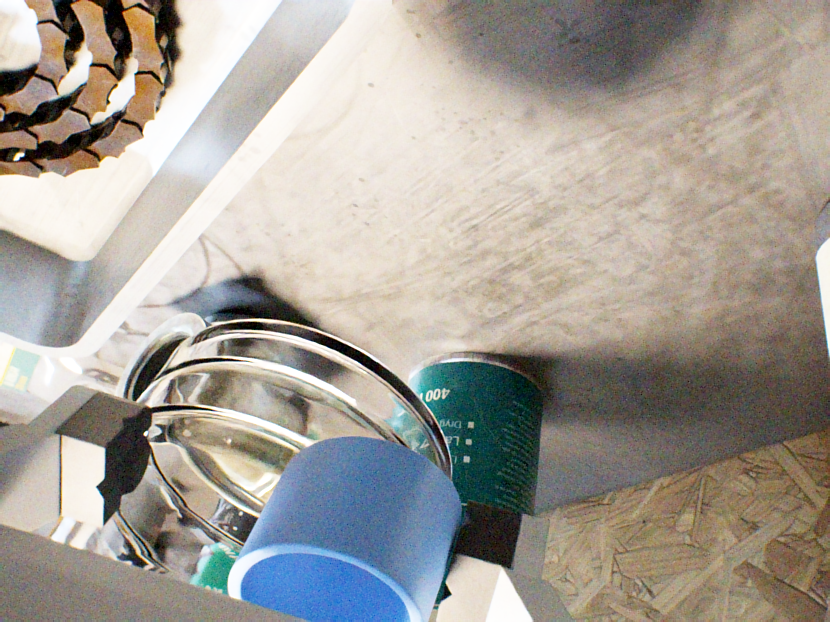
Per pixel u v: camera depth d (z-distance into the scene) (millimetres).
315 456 153
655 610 469
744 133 290
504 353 418
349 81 296
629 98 285
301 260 381
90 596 117
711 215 324
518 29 270
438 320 403
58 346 378
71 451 160
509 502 389
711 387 417
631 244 343
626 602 486
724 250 338
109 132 313
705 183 311
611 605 493
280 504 148
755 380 407
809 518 424
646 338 392
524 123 300
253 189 347
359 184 337
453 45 278
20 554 121
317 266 383
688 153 301
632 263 352
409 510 143
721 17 257
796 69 267
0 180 358
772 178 305
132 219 349
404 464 148
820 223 308
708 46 265
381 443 151
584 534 532
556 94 288
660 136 296
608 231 338
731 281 352
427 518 145
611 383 426
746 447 459
